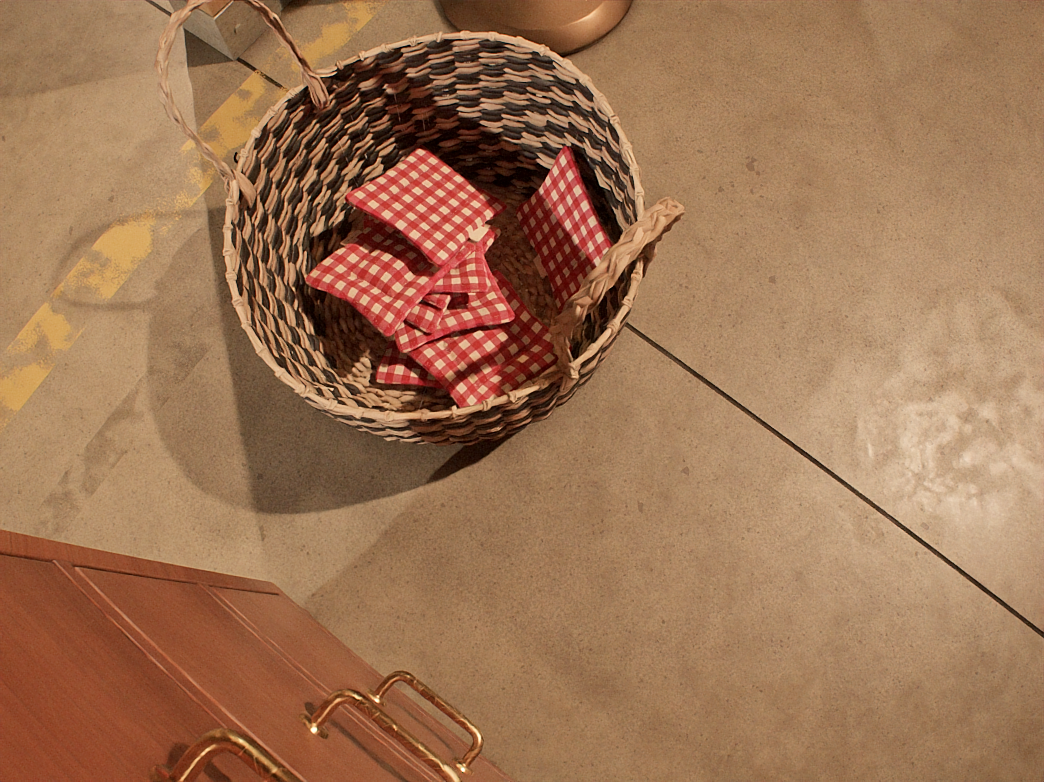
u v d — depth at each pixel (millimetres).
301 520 926
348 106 881
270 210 875
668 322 982
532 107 895
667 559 912
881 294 990
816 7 1103
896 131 1050
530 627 895
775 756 855
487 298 936
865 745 856
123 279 1003
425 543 919
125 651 363
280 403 961
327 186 948
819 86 1067
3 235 1024
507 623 896
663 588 904
